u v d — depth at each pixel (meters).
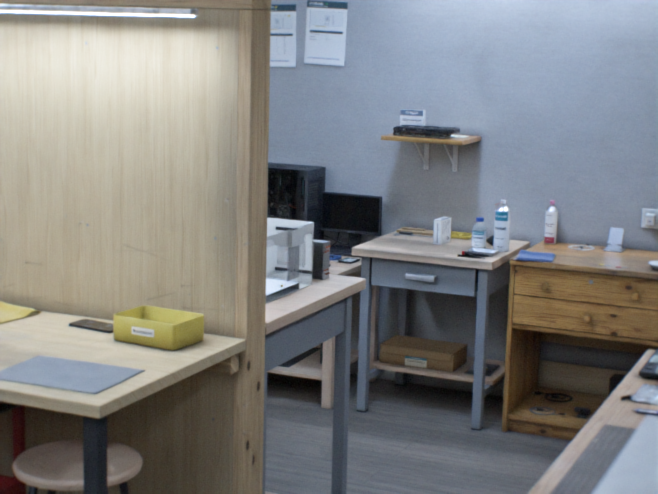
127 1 3.382
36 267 3.642
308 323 3.832
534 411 5.440
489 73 5.725
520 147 5.717
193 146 3.370
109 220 3.515
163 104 3.388
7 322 3.492
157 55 3.373
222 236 3.374
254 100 3.293
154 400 3.542
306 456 5.035
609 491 1.581
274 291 3.769
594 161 5.589
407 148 5.940
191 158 3.378
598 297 5.144
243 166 3.312
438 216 5.927
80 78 3.484
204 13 3.297
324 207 6.031
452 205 5.891
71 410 2.802
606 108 5.533
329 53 6.030
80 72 3.481
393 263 5.452
